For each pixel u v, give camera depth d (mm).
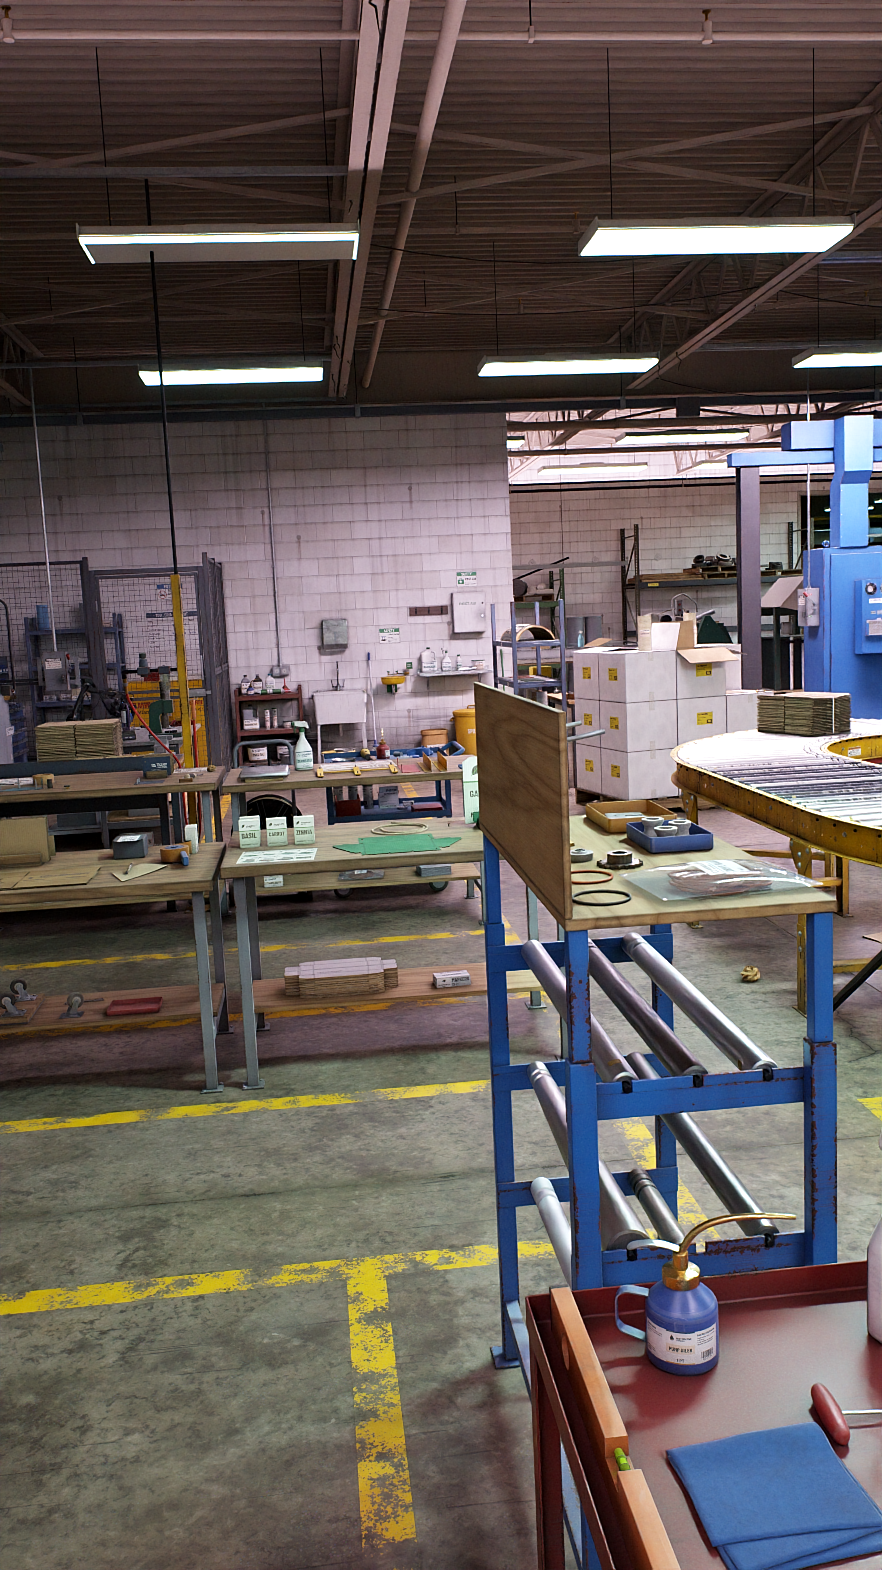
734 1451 1244
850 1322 1470
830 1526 1138
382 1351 2791
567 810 1712
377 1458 2436
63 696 13689
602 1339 1459
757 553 12324
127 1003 4772
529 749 1936
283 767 6641
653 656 9657
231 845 4682
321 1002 4681
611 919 1741
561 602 11260
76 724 7330
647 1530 1077
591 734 1840
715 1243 1866
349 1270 3146
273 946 6358
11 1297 3095
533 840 1950
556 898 1786
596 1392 1270
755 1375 1377
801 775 5737
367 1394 2639
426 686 14362
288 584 14033
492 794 2378
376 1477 2382
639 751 9713
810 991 1809
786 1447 1246
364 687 14283
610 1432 1208
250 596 14003
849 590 12245
